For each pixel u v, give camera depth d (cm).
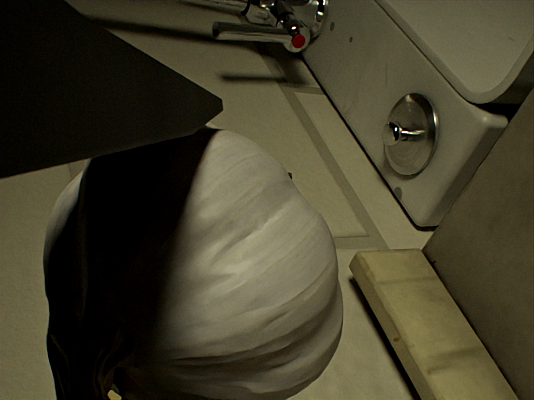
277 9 54.5
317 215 8.5
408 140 46.8
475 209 36.8
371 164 54.0
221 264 7.0
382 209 49.6
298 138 52.6
